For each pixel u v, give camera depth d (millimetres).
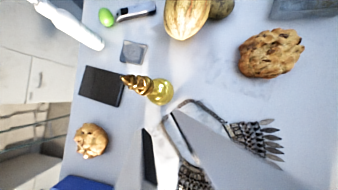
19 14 815
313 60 195
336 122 186
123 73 270
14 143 1242
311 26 198
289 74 200
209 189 212
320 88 191
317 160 188
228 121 216
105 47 285
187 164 224
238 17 222
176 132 236
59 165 1194
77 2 1327
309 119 192
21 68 840
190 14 166
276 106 202
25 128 1303
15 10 798
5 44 767
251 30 216
